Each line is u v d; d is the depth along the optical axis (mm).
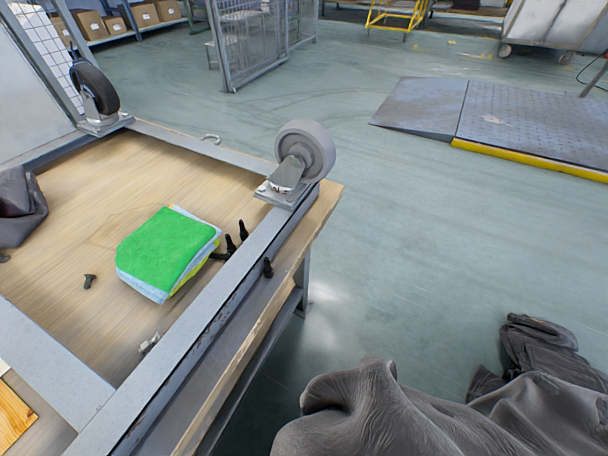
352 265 1134
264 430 755
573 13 2602
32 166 562
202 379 300
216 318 315
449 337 932
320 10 5007
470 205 1390
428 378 845
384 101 2255
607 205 1393
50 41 1784
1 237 405
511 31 2881
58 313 351
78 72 509
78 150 617
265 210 485
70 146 610
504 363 876
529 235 1252
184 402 285
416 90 2365
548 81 2582
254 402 800
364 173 1575
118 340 328
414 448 306
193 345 291
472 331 946
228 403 636
